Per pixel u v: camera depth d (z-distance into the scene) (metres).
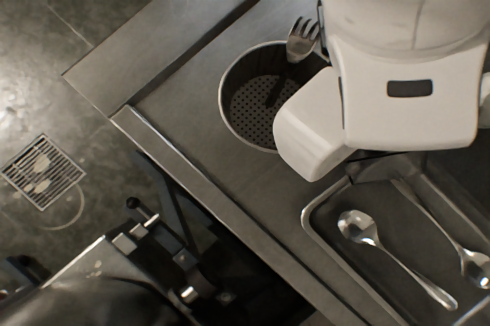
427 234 0.523
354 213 0.507
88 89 0.502
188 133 0.518
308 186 0.521
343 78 0.230
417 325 0.521
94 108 1.371
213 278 0.774
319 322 1.213
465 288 0.525
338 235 0.522
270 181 0.521
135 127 0.504
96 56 0.502
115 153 1.374
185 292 0.769
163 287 0.789
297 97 0.296
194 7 0.502
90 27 1.367
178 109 0.518
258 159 0.520
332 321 0.511
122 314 0.622
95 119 1.372
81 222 1.376
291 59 0.397
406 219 0.523
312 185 0.521
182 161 0.505
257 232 0.508
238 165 0.520
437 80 0.217
